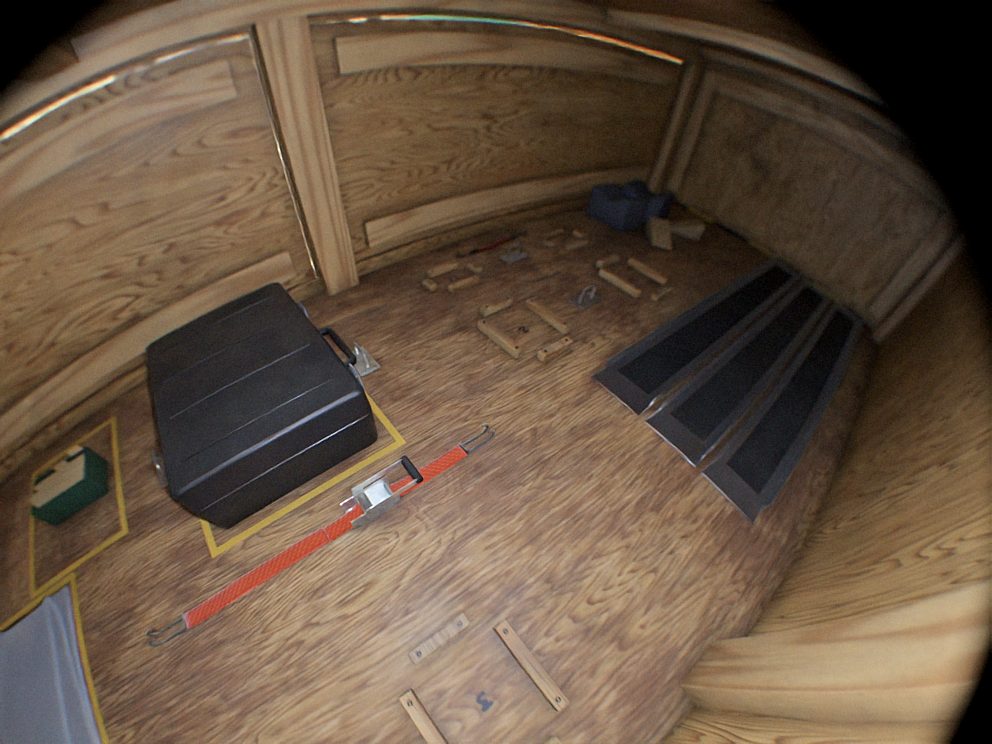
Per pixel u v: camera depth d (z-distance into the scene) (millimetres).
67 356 522
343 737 352
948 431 240
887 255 615
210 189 495
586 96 715
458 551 466
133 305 553
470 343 677
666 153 999
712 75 709
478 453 544
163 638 405
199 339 526
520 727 354
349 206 678
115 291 511
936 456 244
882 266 646
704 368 596
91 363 554
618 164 986
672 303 757
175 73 317
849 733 147
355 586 445
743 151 823
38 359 481
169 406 449
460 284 765
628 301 755
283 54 360
